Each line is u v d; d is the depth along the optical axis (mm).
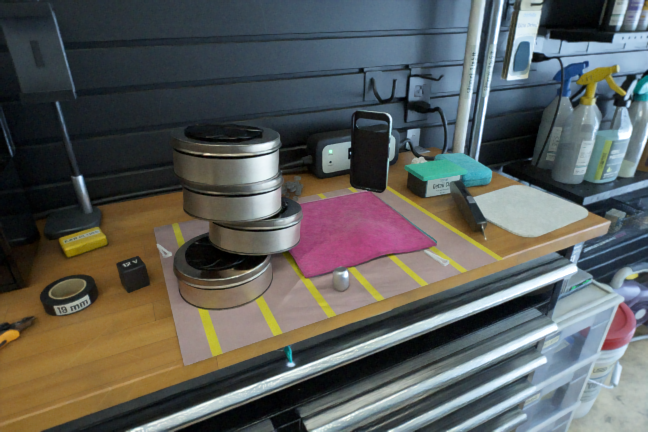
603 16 1046
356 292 531
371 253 590
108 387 403
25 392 397
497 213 721
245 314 495
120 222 713
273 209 504
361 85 937
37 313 501
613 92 1356
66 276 570
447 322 619
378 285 544
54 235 655
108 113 737
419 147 1065
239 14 765
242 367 518
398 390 660
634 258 1948
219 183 440
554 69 1190
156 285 550
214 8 743
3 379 412
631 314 1291
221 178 438
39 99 580
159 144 797
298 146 940
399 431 697
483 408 830
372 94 956
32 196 738
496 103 1144
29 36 565
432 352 693
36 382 408
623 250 1862
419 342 664
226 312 498
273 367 528
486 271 599
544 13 1087
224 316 492
